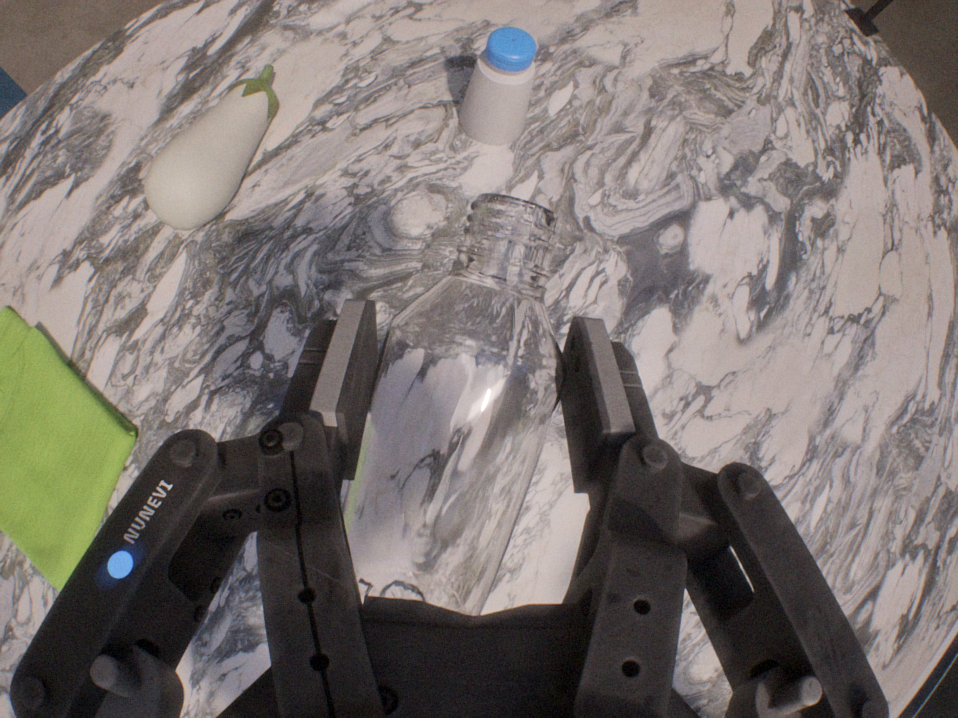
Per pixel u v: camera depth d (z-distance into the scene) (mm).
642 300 421
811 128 492
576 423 107
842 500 424
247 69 408
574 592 80
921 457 449
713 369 421
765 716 55
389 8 437
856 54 548
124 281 365
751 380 426
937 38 872
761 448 418
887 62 565
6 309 336
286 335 379
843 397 440
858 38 560
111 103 385
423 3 443
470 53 439
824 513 418
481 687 54
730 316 432
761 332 434
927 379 466
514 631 61
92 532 322
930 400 463
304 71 414
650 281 425
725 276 437
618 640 55
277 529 63
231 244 383
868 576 417
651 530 73
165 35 403
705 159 456
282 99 407
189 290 373
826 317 450
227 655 333
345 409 87
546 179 426
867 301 464
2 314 334
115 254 367
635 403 100
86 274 361
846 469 429
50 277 354
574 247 420
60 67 417
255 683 53
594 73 454
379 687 53
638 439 87
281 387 372
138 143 383
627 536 68
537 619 63
